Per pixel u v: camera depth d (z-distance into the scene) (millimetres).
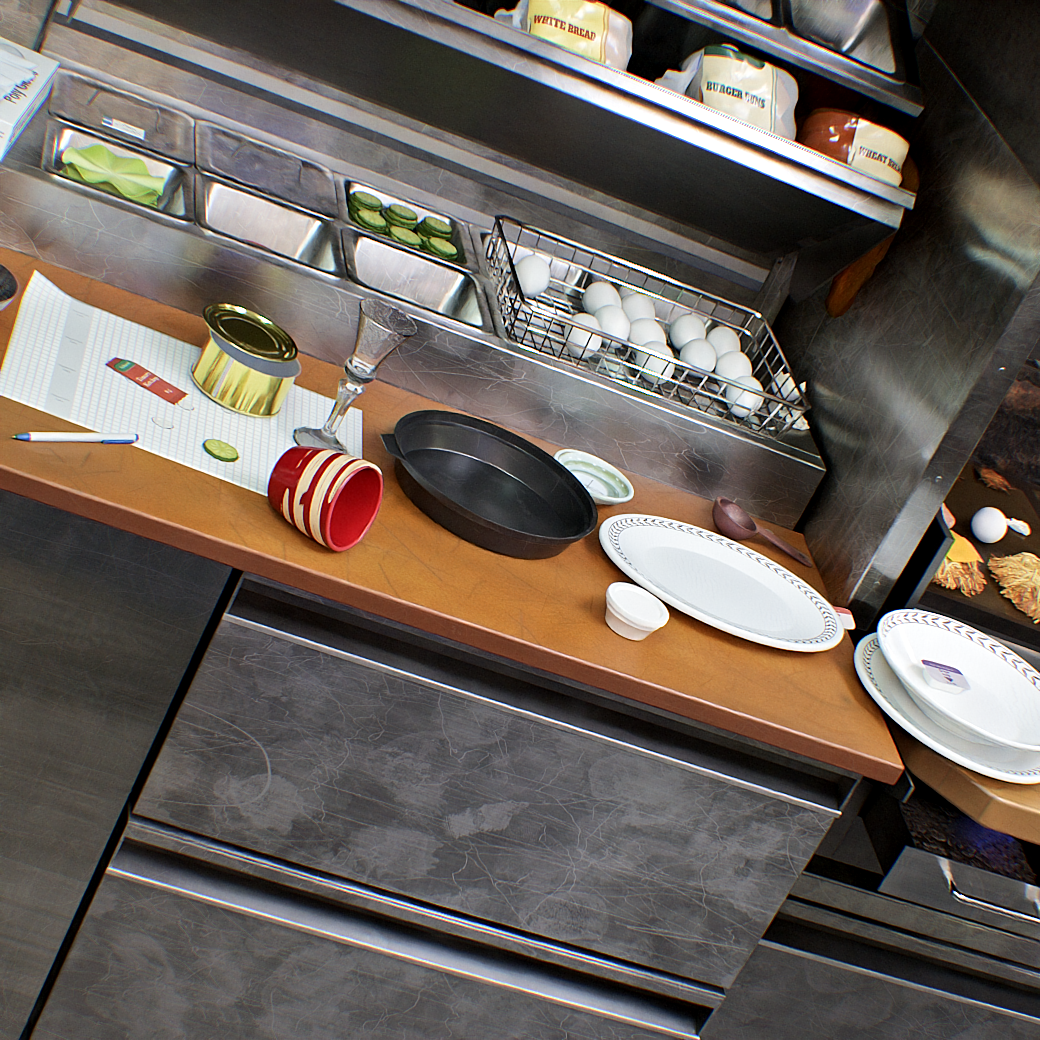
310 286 2791
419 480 2609
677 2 2839
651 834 2666
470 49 2734
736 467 2971
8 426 2394
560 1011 2772
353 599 2445
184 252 2752
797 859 2708
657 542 2790
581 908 2704
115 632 2465
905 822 2818
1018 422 3360
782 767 2681
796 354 3205
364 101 3063
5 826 2562
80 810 2563
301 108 3055
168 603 2456
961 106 2981
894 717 2668
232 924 2657
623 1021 2788
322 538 2436
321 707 2537
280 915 2664
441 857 2647
